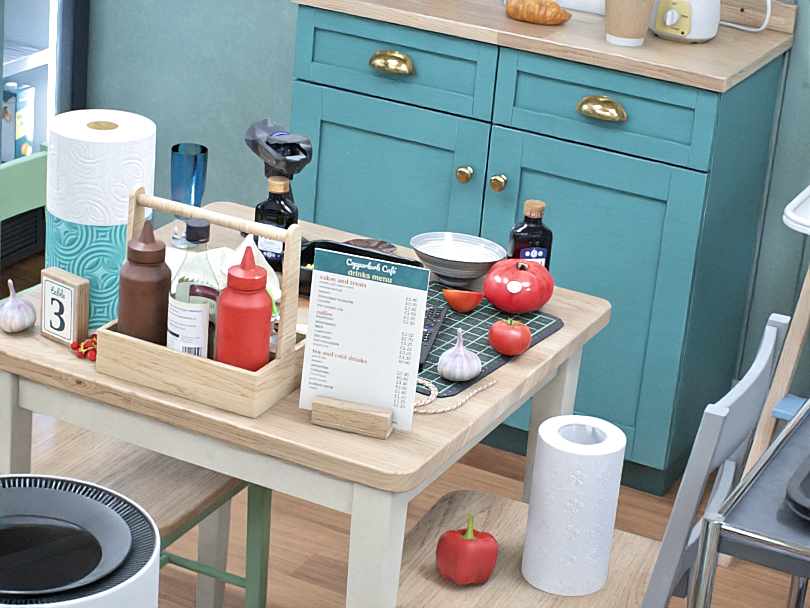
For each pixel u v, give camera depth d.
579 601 2.727
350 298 2.465
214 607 3.417
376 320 2.462
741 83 3.780
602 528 2.712
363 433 2.481
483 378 2.673
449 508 2.949
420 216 4.039
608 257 3.873
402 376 2.470
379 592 2.499
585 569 2.725
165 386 2.545
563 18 3.883
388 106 3.988
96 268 2.648
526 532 2.761
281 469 2.530
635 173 3.785
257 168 4.709
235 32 4.624
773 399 3.682
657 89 3.713
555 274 3.938
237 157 4.726
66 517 1.812
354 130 4.050
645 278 3.850
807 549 2.147
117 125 2.659
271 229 2.491
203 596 3.417
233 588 3.554
